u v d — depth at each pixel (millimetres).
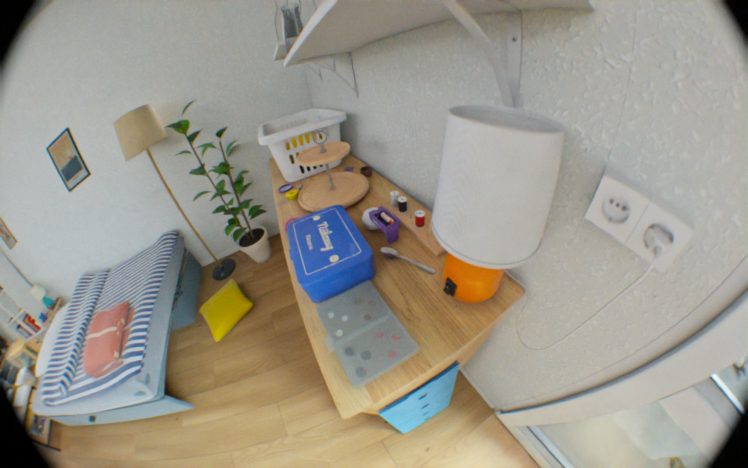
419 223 524
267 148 1496
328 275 378
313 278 373
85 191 719
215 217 1529
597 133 178
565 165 240
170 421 584
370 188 752
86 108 505
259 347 1059
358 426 720
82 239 794
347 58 694
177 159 1144
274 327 1169
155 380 530
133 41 529
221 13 782
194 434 573
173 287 1031
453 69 344
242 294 1281
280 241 1825
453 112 244
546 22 158
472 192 213
